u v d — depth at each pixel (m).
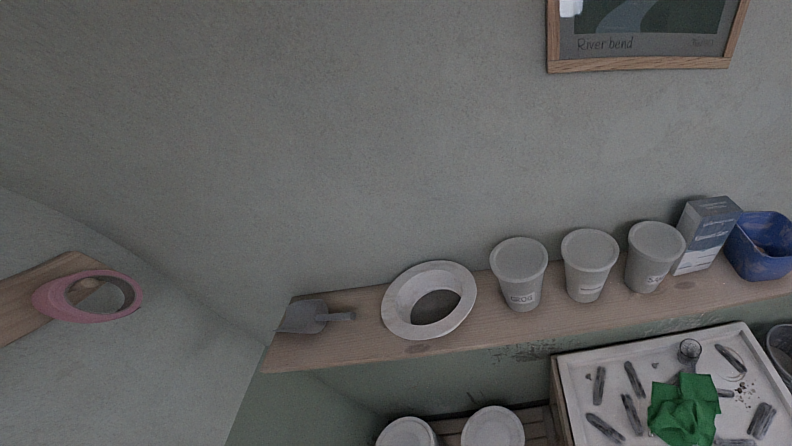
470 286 0.623
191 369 0.620
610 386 1.070
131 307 0.464
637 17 0.367
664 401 0.989
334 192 0.517
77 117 0.342
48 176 0.393
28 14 0.278
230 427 0.695
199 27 0.298
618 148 0.535
